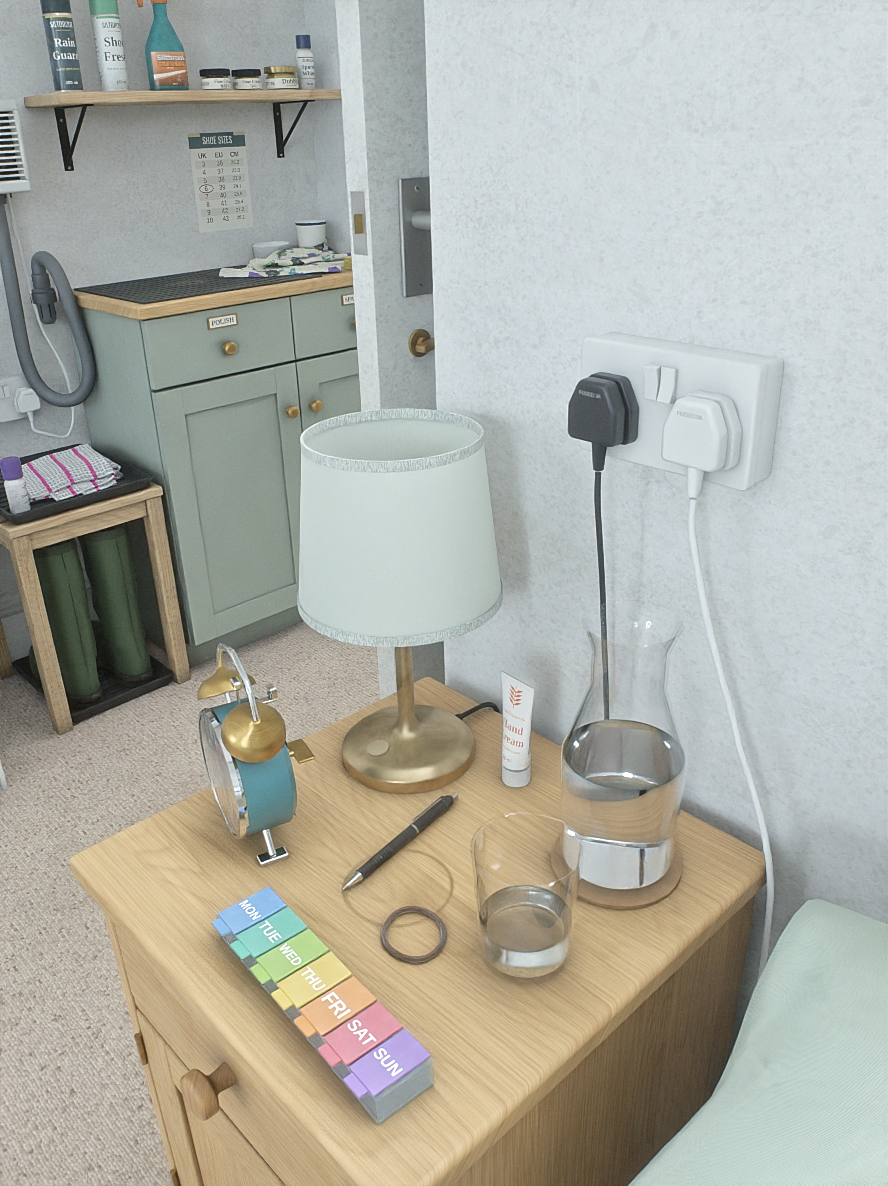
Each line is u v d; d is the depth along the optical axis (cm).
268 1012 62.3
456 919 69.3
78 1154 112.9
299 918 66.5
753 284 63.1
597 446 70.2
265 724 69.7
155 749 188.4
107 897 72.3
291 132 222.6
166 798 174.4
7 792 177.1
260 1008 62.6
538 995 63.0
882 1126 40.7
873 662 65.6
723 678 70.0
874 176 55.4
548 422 80.3
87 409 210.8
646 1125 75.5
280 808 72.4
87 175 199.2
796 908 77.6
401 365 102.6
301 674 212.7
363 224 95.0
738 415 63.1
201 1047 71.0
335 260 222.5
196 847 77.1
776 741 73.7
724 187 62.4
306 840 77.5
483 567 75.1
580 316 74.3
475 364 84.3
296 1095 56.8
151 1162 111.9
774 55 57.3
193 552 201.9
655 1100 75.1
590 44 66.0
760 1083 46.9
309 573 75.2
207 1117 65.3
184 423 191.3
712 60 60.1
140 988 78.6
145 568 215.4
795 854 75.9
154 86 193.8
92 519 185.2
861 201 56.4
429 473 69.3
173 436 190.5
